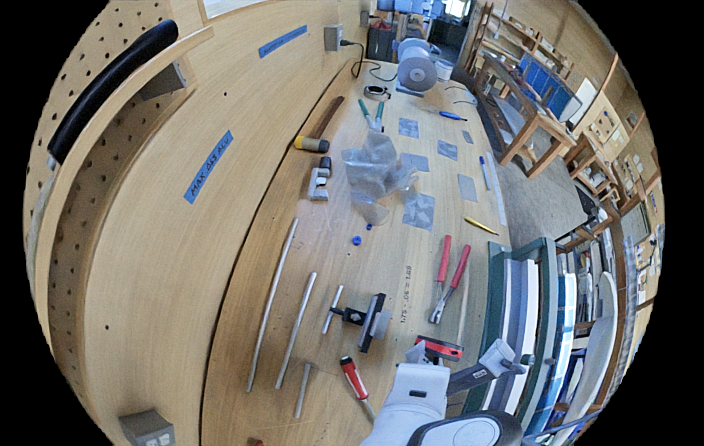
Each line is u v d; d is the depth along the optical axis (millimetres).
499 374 131
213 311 357
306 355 335
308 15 362
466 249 419
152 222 187
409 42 627
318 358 333
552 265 244
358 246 435
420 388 159
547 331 190
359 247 434
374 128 581
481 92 2180
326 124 577
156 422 83
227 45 200
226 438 209
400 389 169
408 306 380
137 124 113
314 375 317
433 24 3804
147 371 140
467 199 493
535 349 850
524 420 110
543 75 916
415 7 648
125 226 140
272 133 464
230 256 409
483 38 2030
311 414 274
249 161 403
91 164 68
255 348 328
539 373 155
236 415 252
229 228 388
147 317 172
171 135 185
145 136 133
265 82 351
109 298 106
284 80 421
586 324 420
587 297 638
